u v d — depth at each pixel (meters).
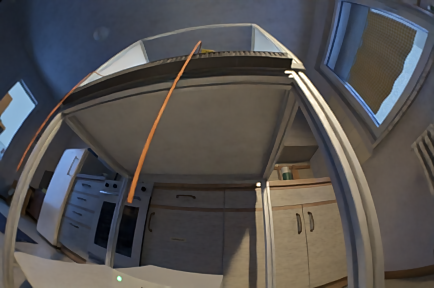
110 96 0.350
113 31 1.218
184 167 0.763
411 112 0.362
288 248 0.754
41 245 0.523
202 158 0.685
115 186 1.046
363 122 0.859
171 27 1.321
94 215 0.899
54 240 0.691
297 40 1.377
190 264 0.741
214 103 0.431
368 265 0.083
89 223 0.871
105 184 1.043
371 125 0.758
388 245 0.429
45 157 1.736
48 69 1.301
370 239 0.106
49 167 1.831
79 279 0.233
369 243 0.098
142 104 0.429
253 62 0.307
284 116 0.411
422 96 0.259
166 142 0.592
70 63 1.394
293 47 1.464
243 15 1.215
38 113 1.484
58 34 0.911
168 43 1.489
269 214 0.668
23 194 0.186
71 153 1.313
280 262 0.708
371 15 0.413
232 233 0.850
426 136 0.240
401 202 0.424
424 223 0.213
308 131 1.622
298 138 1.569
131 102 0.419
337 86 1.138
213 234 0.853
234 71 0.331
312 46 1.323
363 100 0.819
